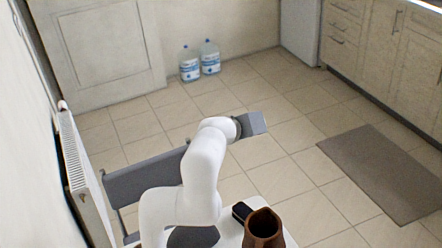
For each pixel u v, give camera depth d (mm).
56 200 1375
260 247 1080
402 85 2630
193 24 3465
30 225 918
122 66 3231
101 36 3028
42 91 2047
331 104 3108
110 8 2943
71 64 3053
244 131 1066
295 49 3640
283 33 3752
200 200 792
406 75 2568
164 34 3412
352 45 2972
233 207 1363
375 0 2623
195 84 3525
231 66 3715
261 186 2503
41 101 1871
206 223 812
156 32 3193
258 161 2682
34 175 1149
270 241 1098
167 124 3101
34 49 2912
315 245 2134
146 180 1582
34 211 1002
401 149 2636
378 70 2797
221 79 3550
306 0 3236
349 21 2919
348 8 2886
